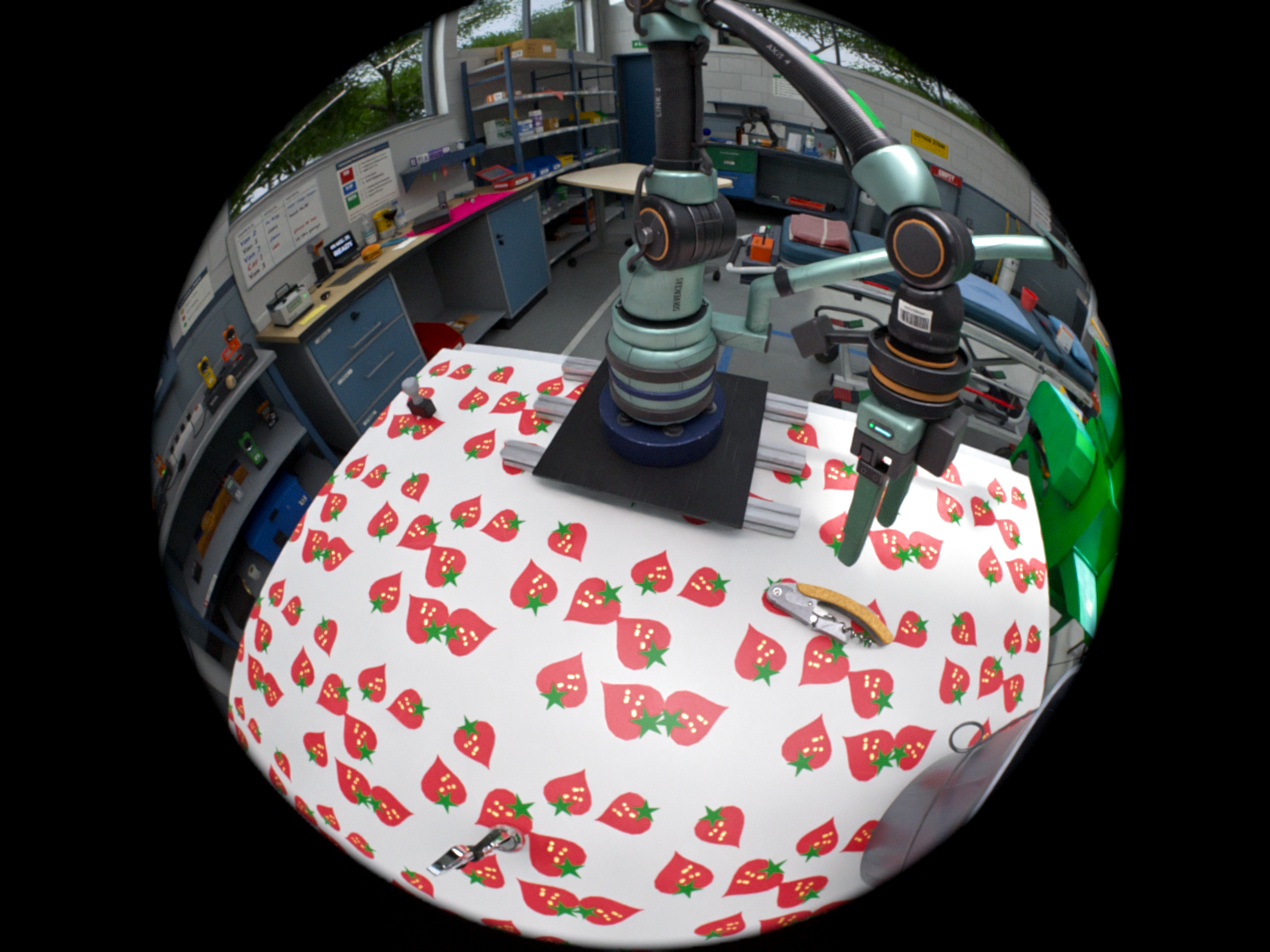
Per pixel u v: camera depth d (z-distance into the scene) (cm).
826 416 63.2
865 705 34.7
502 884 21.9
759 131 318.0
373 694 36.8
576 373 70.4
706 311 42.6
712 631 42.5
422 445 63.2
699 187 28.2
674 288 37.7
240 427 120.2
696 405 48.3
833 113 14.0
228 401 82.3
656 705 37.5
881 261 31.8
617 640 42.4
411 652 40.9
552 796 30.9
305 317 109.4
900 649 38.2
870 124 13.0
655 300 38.8
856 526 26.1
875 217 342.5
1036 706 24.7
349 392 135.1
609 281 279.0
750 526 50.1
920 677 35.4
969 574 42.7
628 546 50.1
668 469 52.9
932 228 13.3
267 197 84.9
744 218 383.4
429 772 31.3
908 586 43.3
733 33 14.6
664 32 16.8
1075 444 53.5
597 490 51.3
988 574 42.0
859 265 33.3
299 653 38.6
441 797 29.4
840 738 32.8
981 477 53.0
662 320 40.5
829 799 28.1
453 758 32.9
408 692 37.6
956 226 13.1
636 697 38.2
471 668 40.2
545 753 34.1
